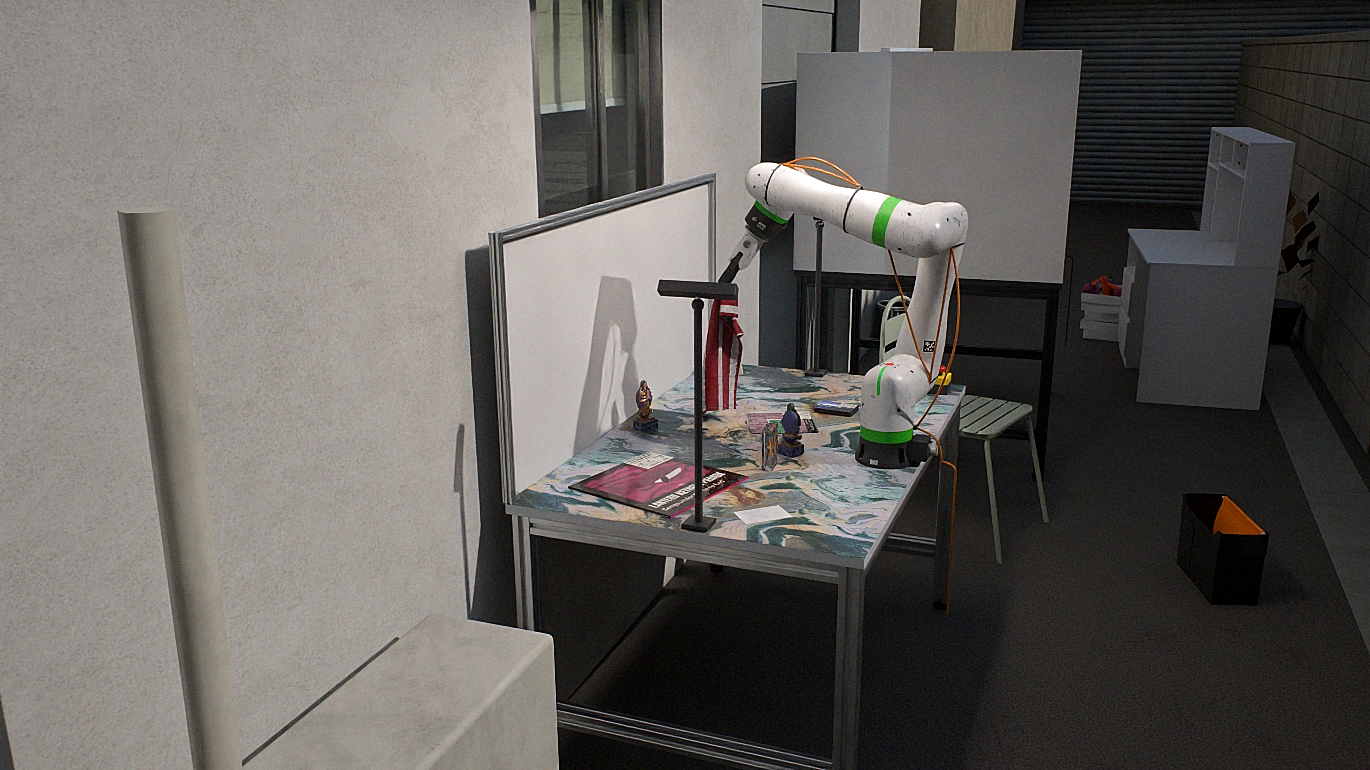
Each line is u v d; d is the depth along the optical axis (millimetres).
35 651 1574
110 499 1672
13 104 1469
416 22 2284
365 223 2186
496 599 2816
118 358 1663
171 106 1714
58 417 1575
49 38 1509
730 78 4139
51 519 1579
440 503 2531
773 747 2647
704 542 2516
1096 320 7266
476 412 2644
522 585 2751
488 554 2758
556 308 2837
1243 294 5713
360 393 2219
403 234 2307
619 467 2905
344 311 2149
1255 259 5655
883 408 2860
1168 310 5830
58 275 1555
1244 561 3749
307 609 2125
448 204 2453
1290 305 7106
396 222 2280
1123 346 6672
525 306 2692
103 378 1641
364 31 2131
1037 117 4496
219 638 1420
